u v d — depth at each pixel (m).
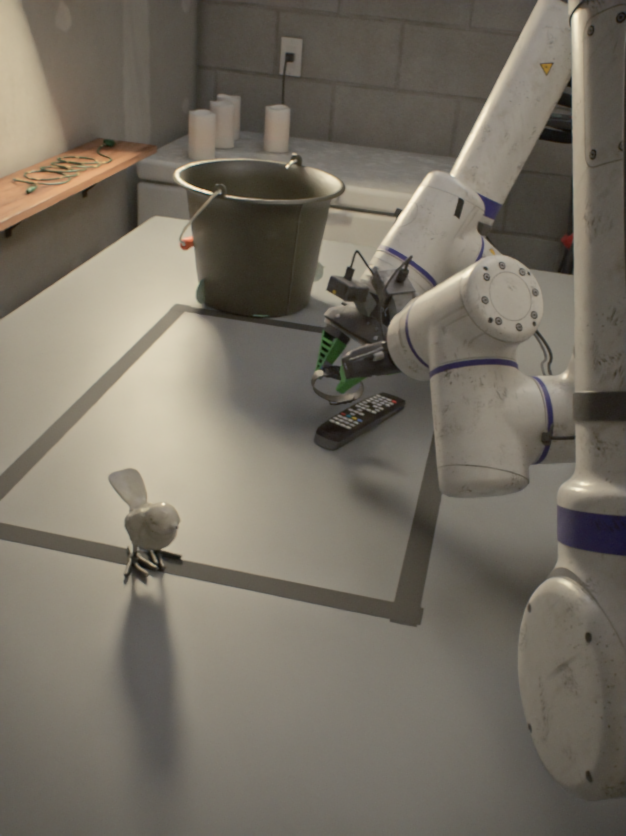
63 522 1.142
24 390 1.441
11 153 2.075
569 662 0.652
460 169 1.472
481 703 0.926
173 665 0.939
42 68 2.142
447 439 1.017
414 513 1.221
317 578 1.084
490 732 0.893
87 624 0.983
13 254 2.158
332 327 1.379
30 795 0.788
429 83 2.966
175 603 1.024
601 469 0.654
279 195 1.903
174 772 0.822
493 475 0.990
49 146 2.235
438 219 1.313
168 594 1.037
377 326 1.332
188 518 1.171
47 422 1.358
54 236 2.337
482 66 2.909
